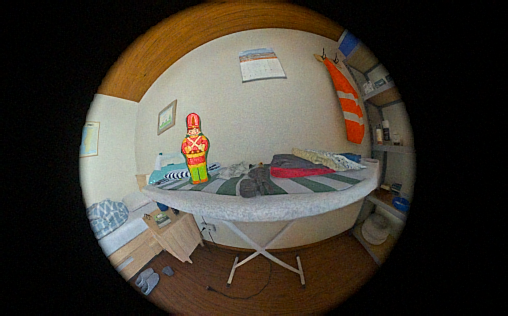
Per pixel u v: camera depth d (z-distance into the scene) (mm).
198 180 188
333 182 101
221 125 497
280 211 87
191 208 110
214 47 379
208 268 409
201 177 191
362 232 240
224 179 216
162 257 346
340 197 72
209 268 411
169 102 549
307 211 81
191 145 170
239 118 473
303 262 380
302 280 218
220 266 449
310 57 279
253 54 355
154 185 194
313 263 330
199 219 661
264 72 381
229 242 649
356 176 88
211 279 305
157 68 382
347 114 282
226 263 488
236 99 457
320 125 393
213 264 461
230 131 494
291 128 433
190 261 416
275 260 272
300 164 166
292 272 324
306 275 252
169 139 595
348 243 302
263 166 346
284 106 418
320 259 333
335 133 377
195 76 468
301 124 418
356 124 250
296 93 387
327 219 459
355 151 351
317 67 295
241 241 619
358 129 250
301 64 322
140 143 757
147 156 726
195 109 512
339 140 377
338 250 311
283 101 413
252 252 610
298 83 369
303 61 309
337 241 404
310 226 492
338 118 353
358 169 113
